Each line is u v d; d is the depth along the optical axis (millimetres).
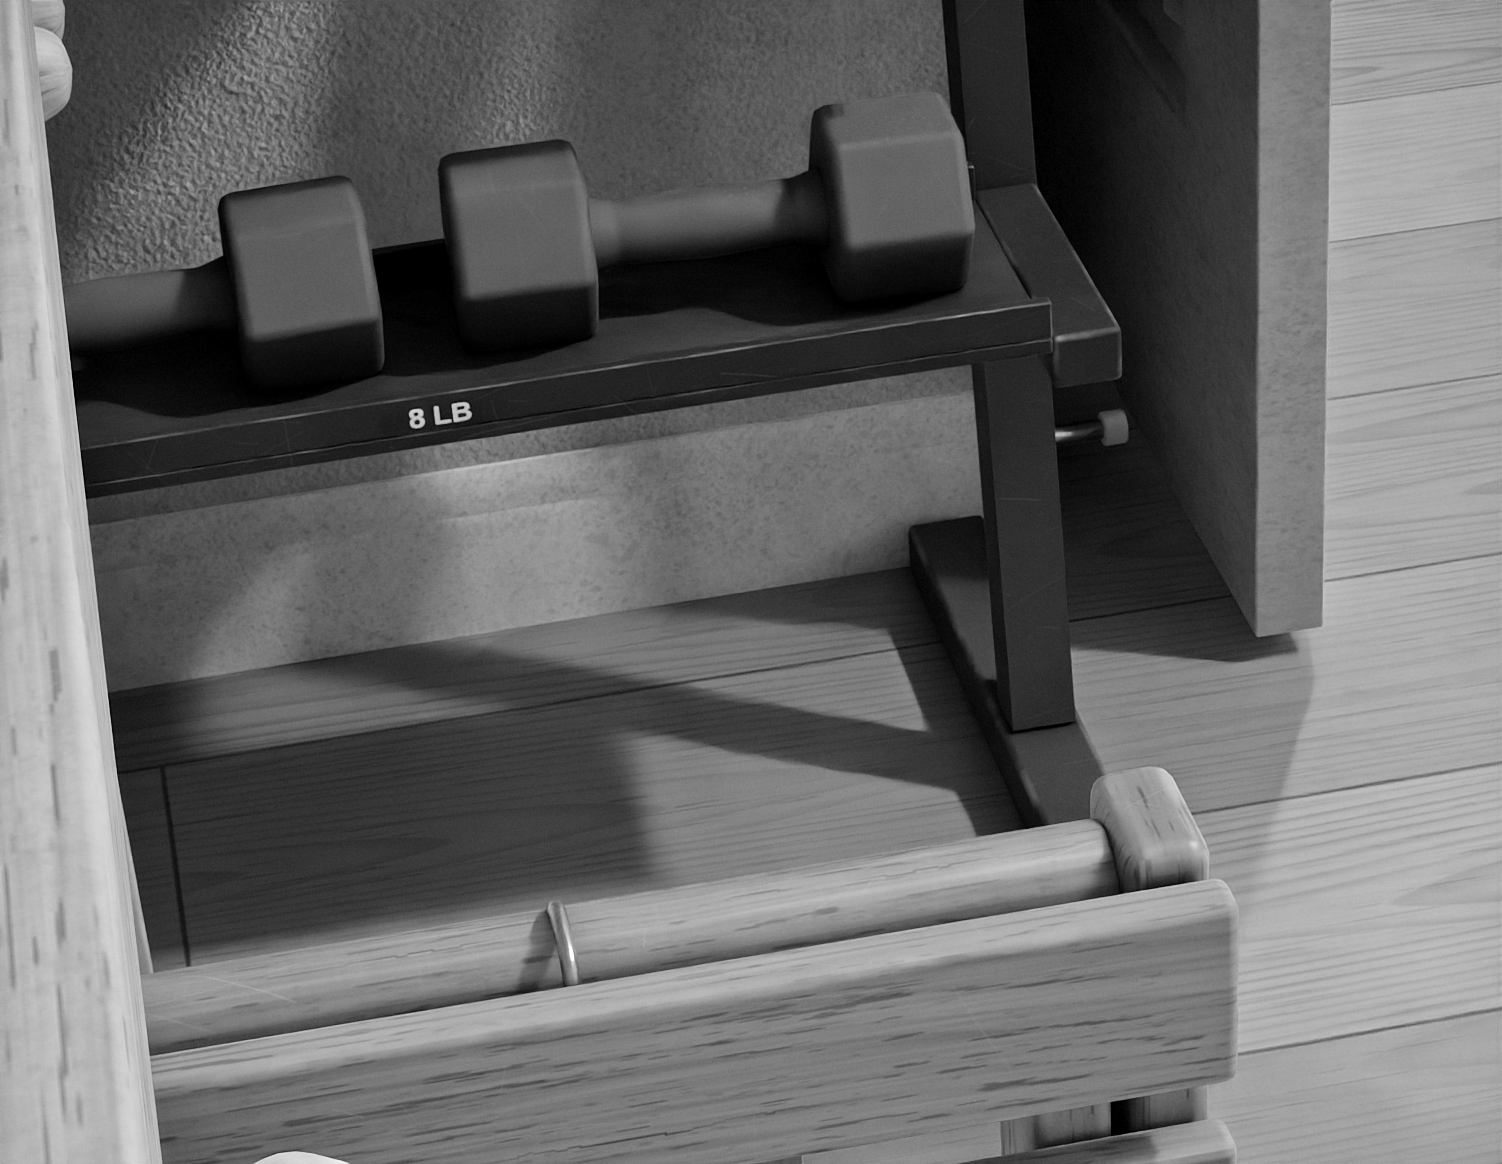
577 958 785
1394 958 1793
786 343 1649
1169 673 1994
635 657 2040
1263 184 1846
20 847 345
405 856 1911
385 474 2024
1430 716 1948
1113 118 2098
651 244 1680
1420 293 2302
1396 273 2324
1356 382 2222
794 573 2084
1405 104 2508
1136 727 1957
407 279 1750
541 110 1929
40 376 416
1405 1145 1687
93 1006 326
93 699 367
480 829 1925
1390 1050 1740
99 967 330
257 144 1911
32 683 367
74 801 351
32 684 367
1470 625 2012
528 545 2046
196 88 1890
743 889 800
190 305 1653
